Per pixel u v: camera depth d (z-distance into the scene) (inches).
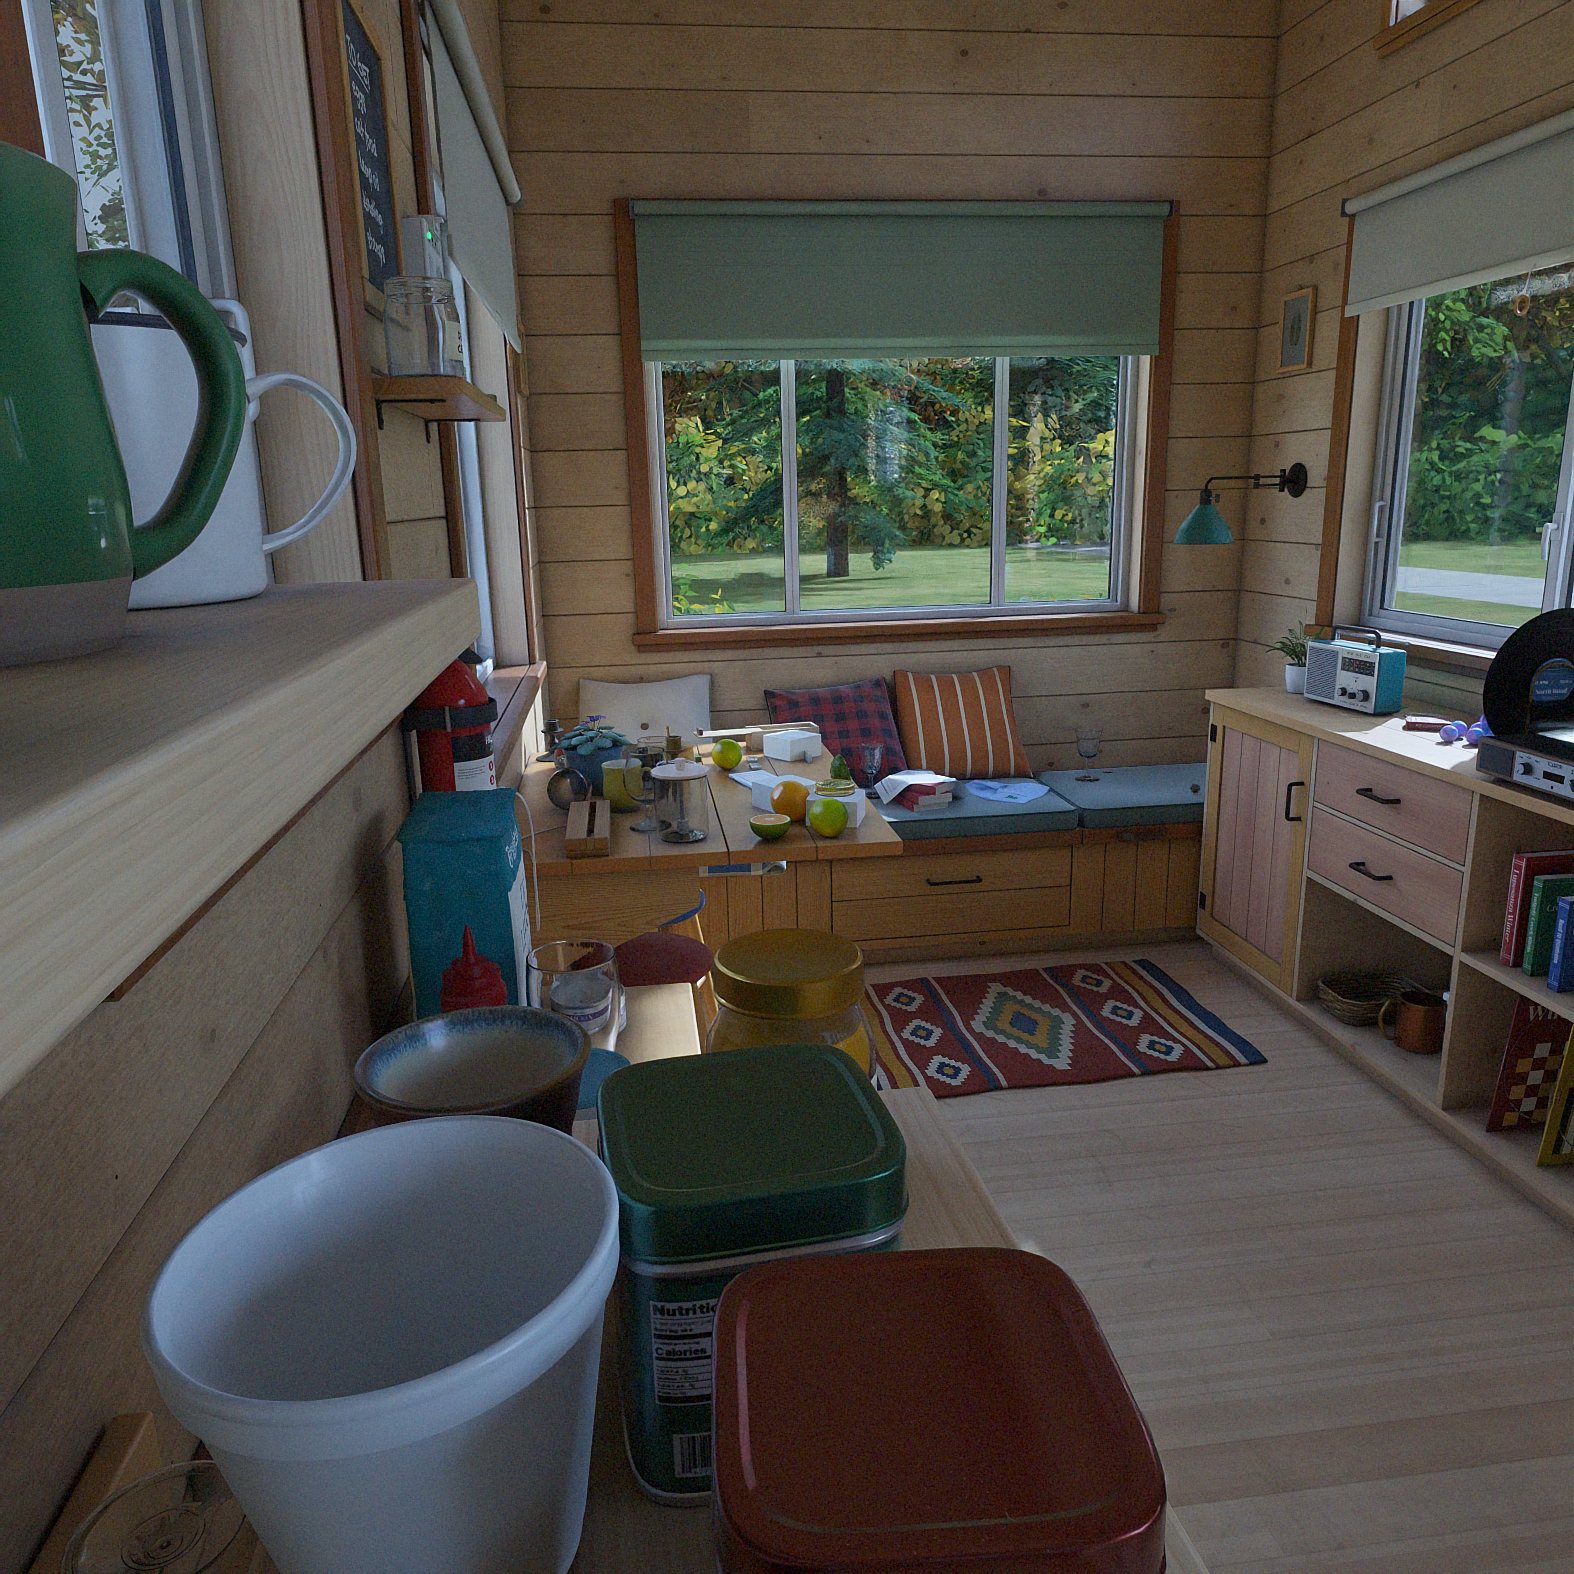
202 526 11.17
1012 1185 94.34
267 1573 12.58
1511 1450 67.45
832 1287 10.93
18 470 8.79
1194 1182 94.10
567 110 133.65
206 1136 27.71
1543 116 102.40
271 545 15.52
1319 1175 94.61
